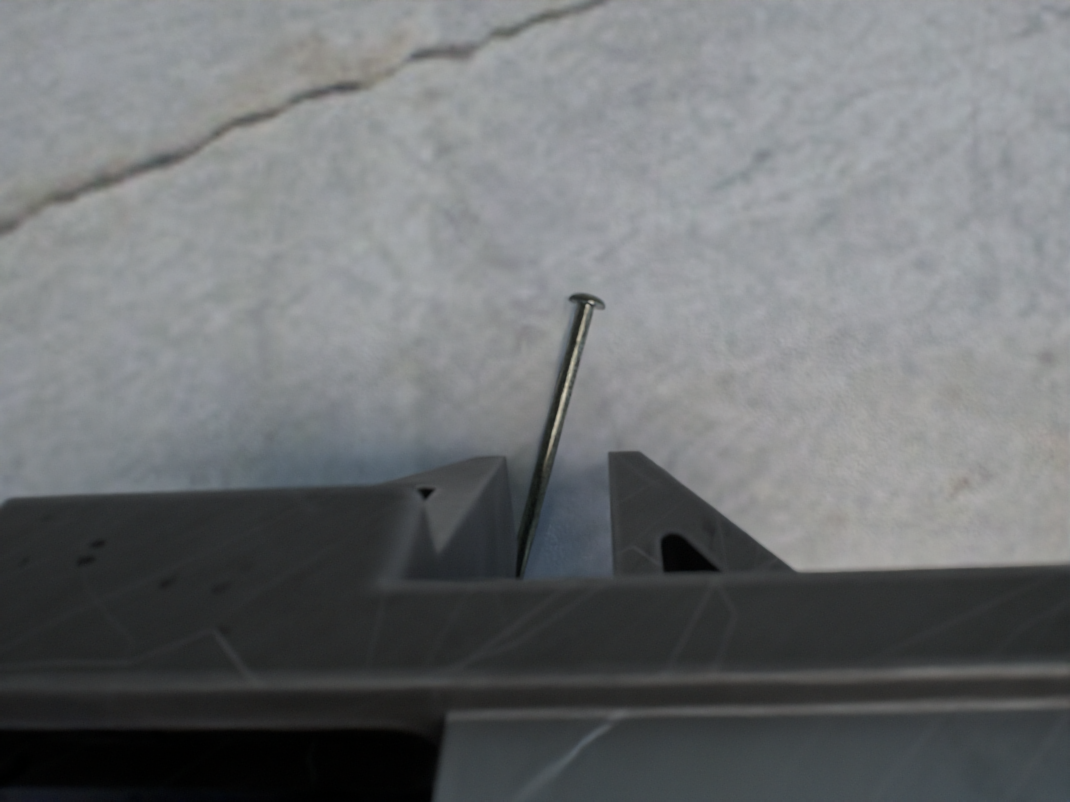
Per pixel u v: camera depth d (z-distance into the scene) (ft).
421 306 0.406
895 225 0.408
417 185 0.410
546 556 0.397
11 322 0.406
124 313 0.406
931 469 0.399
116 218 0.410
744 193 0.410
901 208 0.409
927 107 0.413
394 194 0.410
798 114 0.413
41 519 0.169
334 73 0.415
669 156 0.411
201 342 0.405
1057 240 0.407
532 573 0.396
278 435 0.401
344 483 0.399
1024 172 0.410
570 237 0.408
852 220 0.408
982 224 0.408
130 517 0.168
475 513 0.239
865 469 0.399
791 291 0.406
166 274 0.407
